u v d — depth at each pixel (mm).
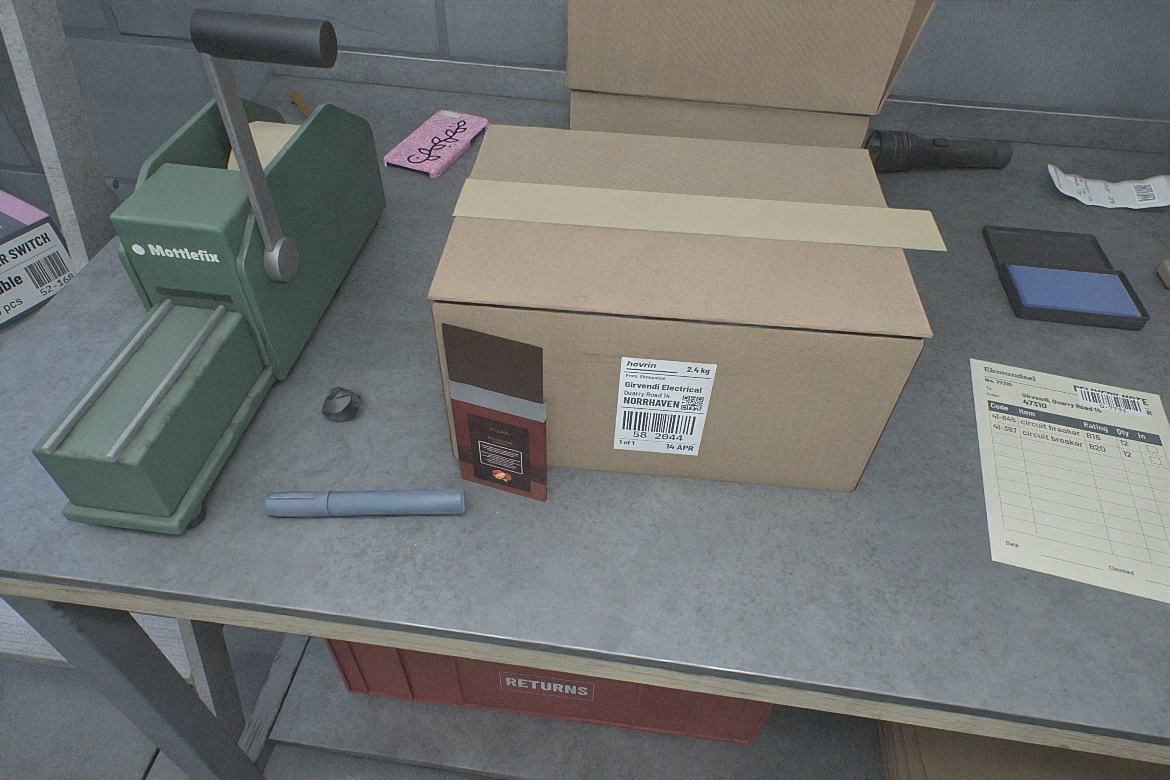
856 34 631
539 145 584
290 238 565
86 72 1068
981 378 645
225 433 552
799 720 1095
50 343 640
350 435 580
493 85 977
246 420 568
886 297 466
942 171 887
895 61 674
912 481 566
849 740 1078
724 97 689
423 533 521
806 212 528
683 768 1045
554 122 943
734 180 557
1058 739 466
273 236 548
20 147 1173
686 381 486
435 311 463
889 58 643
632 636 474
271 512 517
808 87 672
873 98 672
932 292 727
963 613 493
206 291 549
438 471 559
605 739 1068
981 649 476
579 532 526
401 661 1000
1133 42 867
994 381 643
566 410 517
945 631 483
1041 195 856
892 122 943
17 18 736
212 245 517
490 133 595
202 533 516
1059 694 458
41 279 945
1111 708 453
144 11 994
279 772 1231
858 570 512
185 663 1115
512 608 484
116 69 1059
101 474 471
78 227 822
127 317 666
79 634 662
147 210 518
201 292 550
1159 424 614
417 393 613
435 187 830
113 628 702
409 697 1079
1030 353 670
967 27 876
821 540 528
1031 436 601
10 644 1130
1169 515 552
